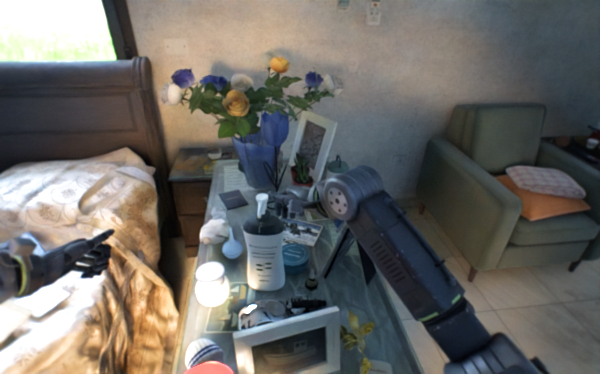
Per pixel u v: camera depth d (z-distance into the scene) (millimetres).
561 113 2313
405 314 1718
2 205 1377
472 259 1789
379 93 2054
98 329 1134
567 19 1971
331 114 2084
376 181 475
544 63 2099
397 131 2211
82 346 1081
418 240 445
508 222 1603
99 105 1706
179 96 986
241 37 1781
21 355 914
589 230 1702
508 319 1708
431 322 420
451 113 2196
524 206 1698
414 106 2133
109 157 1751
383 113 2129
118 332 1300
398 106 2117
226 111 985
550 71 2133
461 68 2041
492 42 1982
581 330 1664
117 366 1294
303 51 1862
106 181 1524
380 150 2271
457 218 1900
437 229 2324
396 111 2134
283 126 995
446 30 1909
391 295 1820
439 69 2025
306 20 1781
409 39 1907
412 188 2483
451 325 399
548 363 1512
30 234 1354
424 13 1844
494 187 1657
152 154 1846
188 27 1722
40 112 1682
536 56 2067
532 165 2124
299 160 1220
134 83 1656
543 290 1877
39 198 1399
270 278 815
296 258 889
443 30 1906
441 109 2170
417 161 2361
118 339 1299
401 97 2088
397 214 456
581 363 1516
